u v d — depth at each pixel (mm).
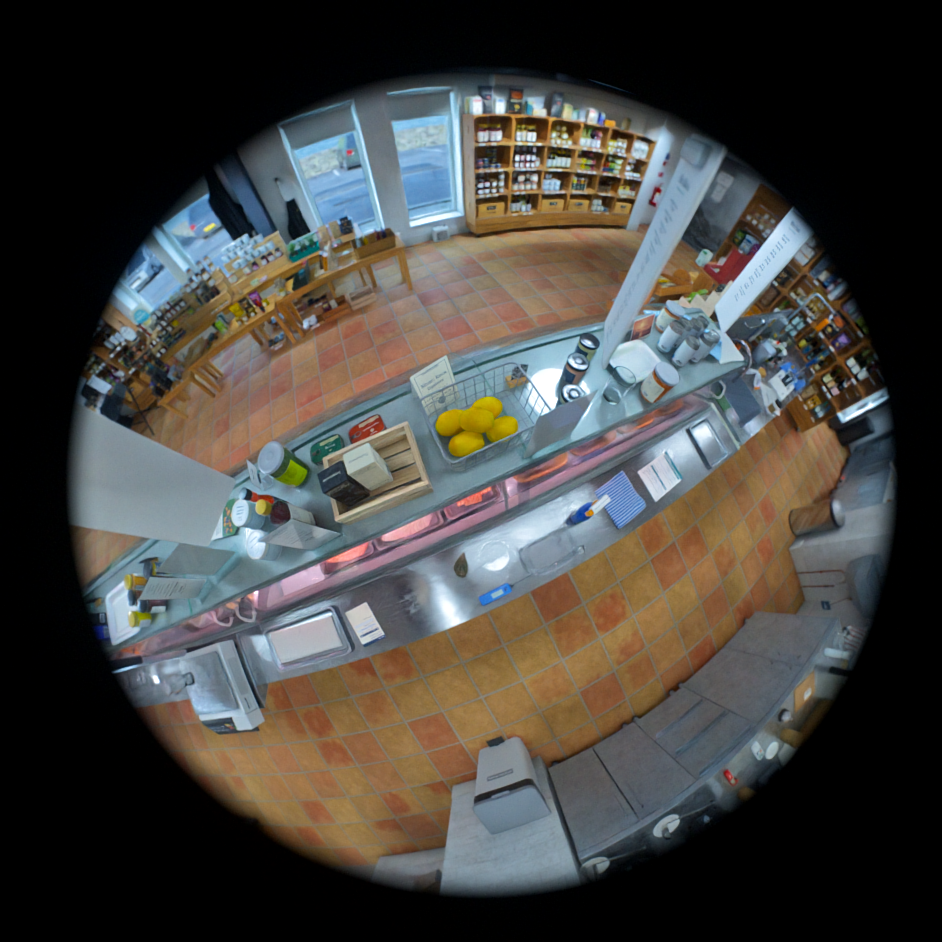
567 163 2128
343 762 1326
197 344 1860
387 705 1517
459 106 1364
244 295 1838
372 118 1248
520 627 1707
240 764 1185
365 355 2352
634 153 1996
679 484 1052
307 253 1902
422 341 2384
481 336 2396
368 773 1309
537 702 1537
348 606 915
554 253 2930
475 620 1723
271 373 2348
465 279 2693
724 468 2033
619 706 1493
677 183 140
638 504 1012
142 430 2231
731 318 380
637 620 1692
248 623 862
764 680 907
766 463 2057
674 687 1503
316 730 1403
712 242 2974
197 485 248
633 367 807
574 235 3162
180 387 1882
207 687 646
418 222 2751
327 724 1430
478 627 1708
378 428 714
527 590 942
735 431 1140
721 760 660
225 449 2095
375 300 2591
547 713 1506
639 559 1824
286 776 1215
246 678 766
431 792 1277
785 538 1814
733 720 830
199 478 249
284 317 2314
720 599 1694
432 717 1500
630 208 2986
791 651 915
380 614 911
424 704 1531
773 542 1810
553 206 2776
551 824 760
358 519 651
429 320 2472
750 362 1032
